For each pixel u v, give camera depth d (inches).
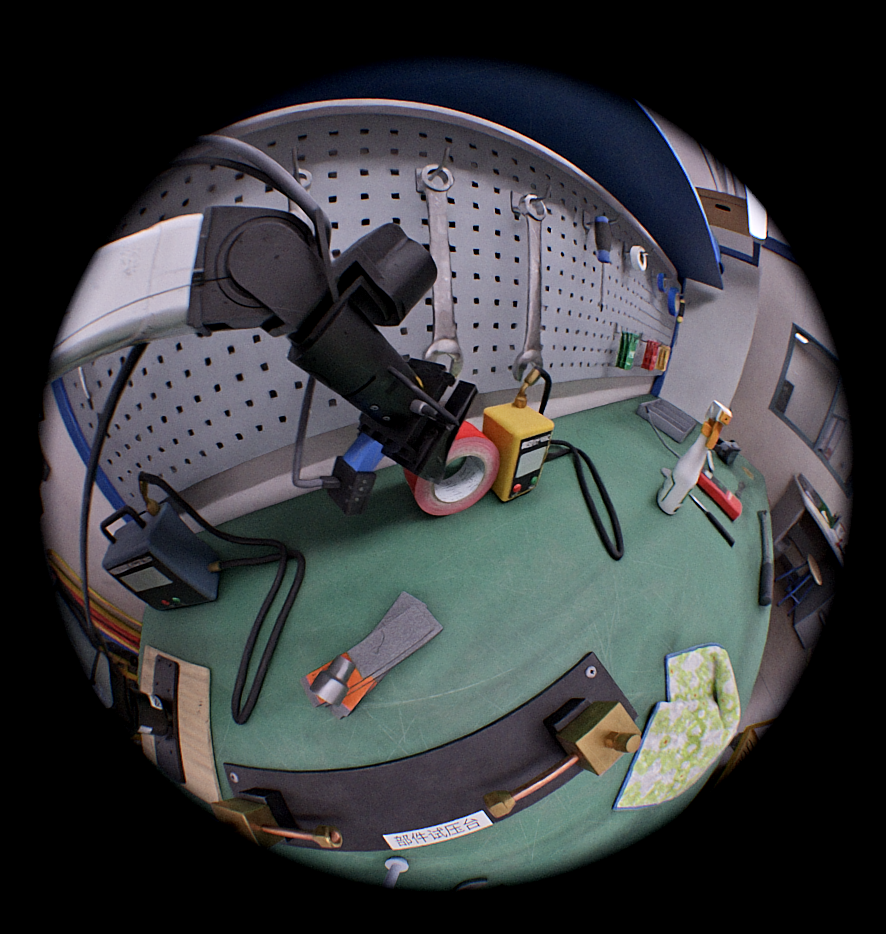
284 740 3.54
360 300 4.94
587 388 22.30
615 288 13.39
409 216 6.56
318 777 2.51
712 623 5.11
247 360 7.50
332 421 11.63
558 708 4.99
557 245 9.64
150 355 3.84
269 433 10.11
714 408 7.24
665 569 8.75
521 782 2.79
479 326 11.91
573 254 10.33
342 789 2.33
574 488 14.38
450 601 9.36
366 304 5.04
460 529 12.42
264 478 12.67
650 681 4.68
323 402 10.77
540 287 9.77
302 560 10.35
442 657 7.43
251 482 12.27
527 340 11.57
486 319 11.77
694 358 22.62
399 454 7.57
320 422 11.31
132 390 3.72
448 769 3.56
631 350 15.80
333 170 3.49
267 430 9.96
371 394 6.02
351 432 14.09
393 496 14.44
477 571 10.46
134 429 4.60
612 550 10.10
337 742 4.17
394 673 6.85
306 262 2.58
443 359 12.36
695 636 5.17
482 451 11.22
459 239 8.13
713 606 5.79
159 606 5.19
